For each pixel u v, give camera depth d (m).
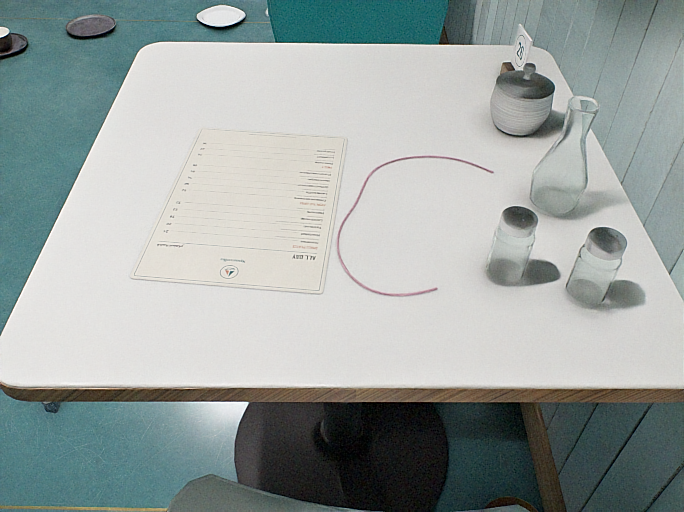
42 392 0.578
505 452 1.334
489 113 0.919
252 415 1.377
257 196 0.771
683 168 0.771
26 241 1.783
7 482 1.271
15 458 1.309
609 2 0.994
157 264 0.684
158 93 0.946
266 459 1.297
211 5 2.971
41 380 0.575
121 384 0.574
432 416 1.383
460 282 0.672
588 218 0.751
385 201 0.769
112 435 1.350
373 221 0.742
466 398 0.590
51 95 2.360
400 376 0.584
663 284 0.674
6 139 2.147
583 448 1.067
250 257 0.693
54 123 2.222
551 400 0.593
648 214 0.859
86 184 0.785
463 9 2.204
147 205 0.757
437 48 1.067
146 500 1.248
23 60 2.554
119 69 2.511
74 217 0.739
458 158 0.836
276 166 0.816
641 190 0.877
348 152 0.843
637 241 0.723
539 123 0.856
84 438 1.344
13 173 2.010
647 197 0.860
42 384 0.573
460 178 0.805
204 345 0.607
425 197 0.776
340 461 1.278
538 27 1.353
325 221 0.739
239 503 0.779
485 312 0.642
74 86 2.410
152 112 0.908
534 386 0.580
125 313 0.634
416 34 1.506
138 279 0.668
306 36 1.492
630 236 0.729
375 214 0.751
